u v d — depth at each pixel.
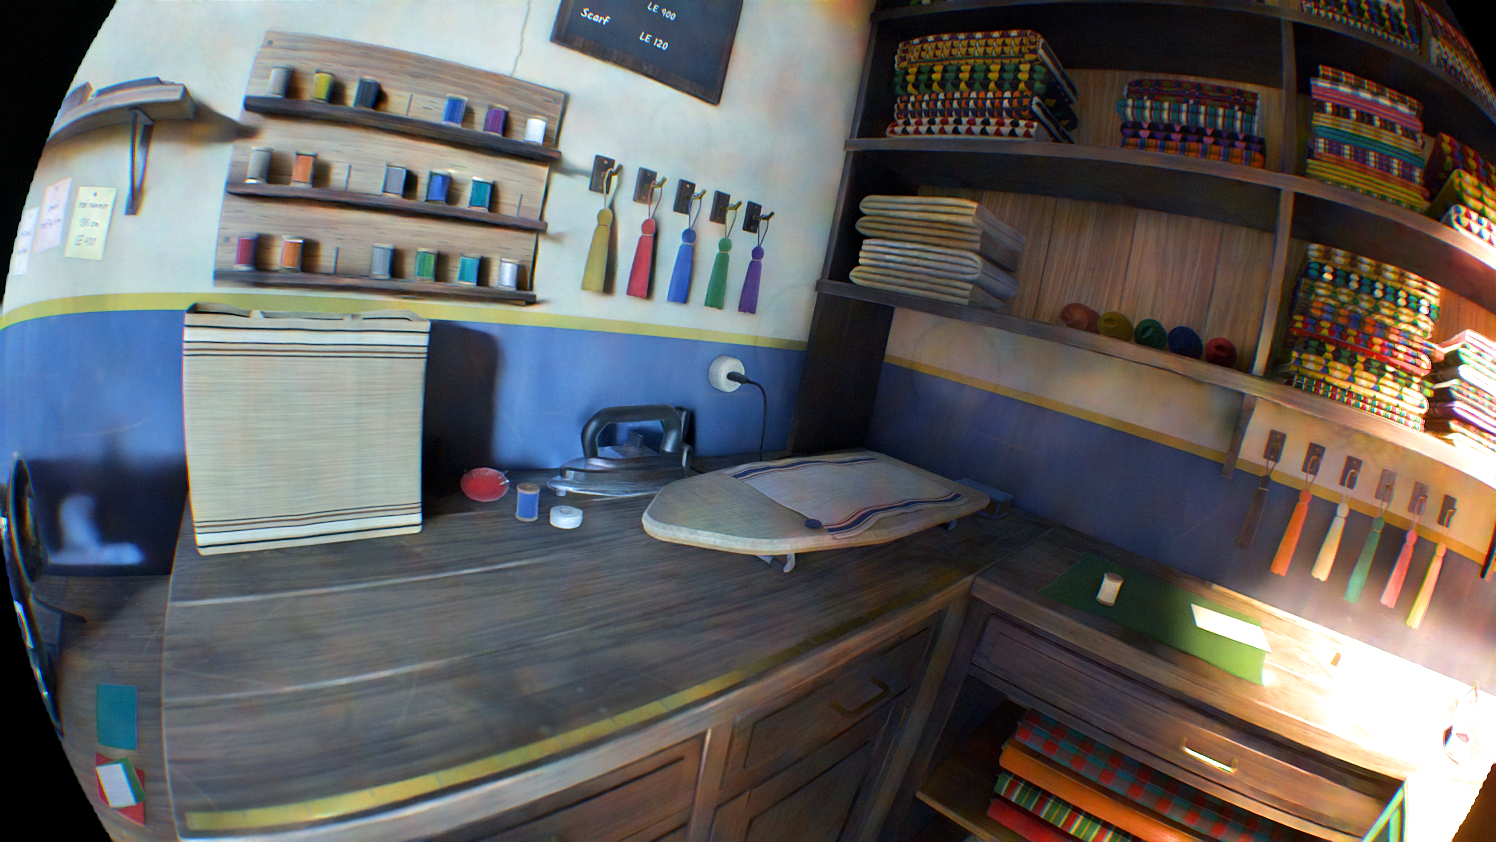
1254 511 0.908
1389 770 0.399
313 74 0.513
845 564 0.836
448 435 0.824
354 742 0.323
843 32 1.148
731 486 0.853
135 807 0.167
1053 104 1.019
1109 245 1.132
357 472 0.564
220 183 0.481
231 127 0.466
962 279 1.107
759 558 0.802
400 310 0.652
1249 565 0.952
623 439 1.070
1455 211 0.443
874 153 1.241
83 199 0.297
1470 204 0.406
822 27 1.102
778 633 0.623
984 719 1.205
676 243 1.028
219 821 0.194
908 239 1.168
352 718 0.343
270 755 0.273
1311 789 0.500
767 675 0.543
